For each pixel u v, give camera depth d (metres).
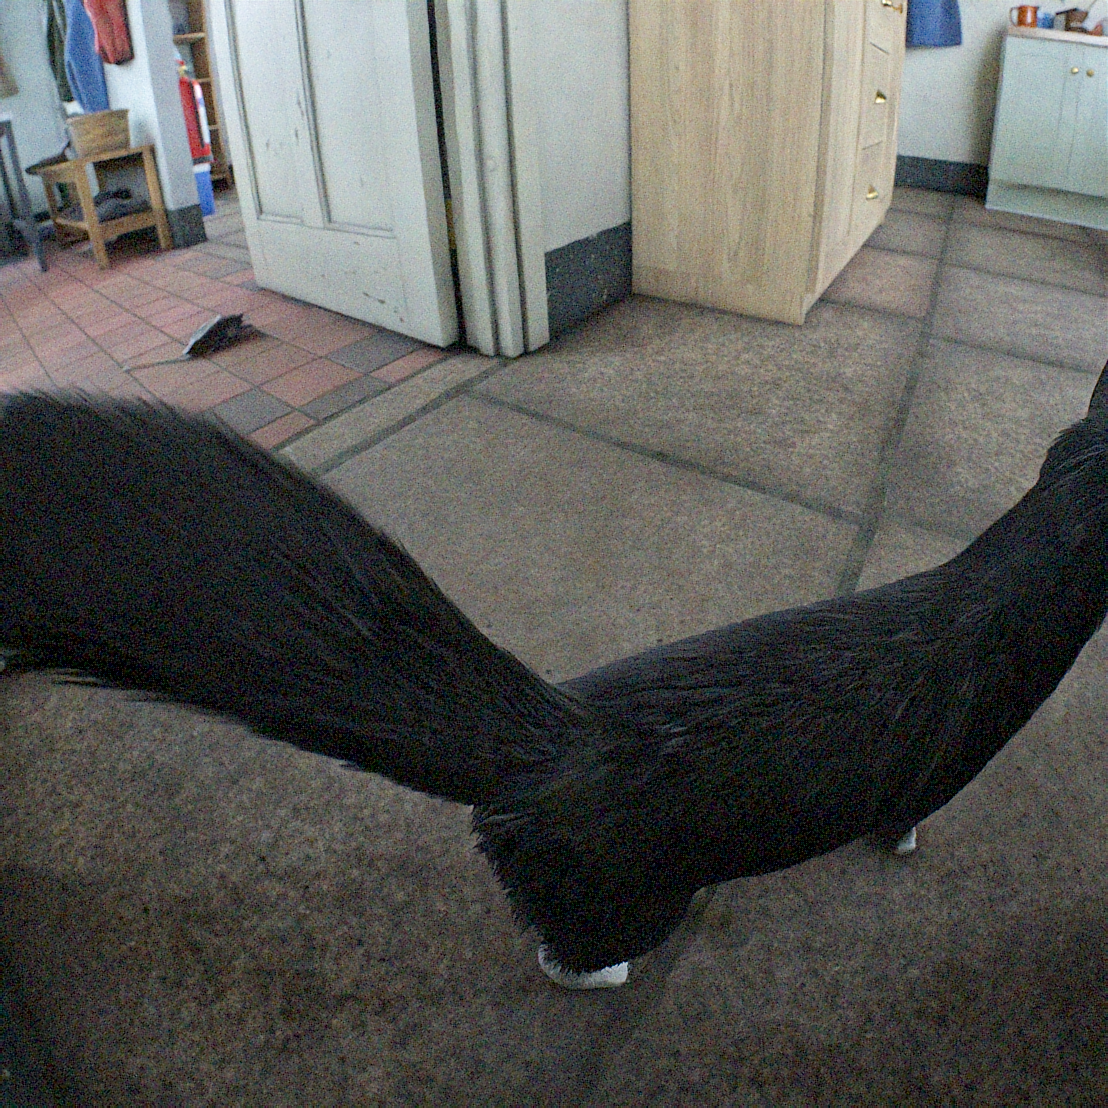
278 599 0.117
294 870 0.320
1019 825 0.314
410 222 1.034
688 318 1.241
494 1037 0.233
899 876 0.303
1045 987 0.210
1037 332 1.132
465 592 0.583
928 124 2.758
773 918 0.292
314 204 1.219
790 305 1.183
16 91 2.734
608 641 0.523
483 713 0.152
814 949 0.270
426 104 0.935
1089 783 0.327
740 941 0.281
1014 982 0.219
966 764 0.220
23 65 2.758
